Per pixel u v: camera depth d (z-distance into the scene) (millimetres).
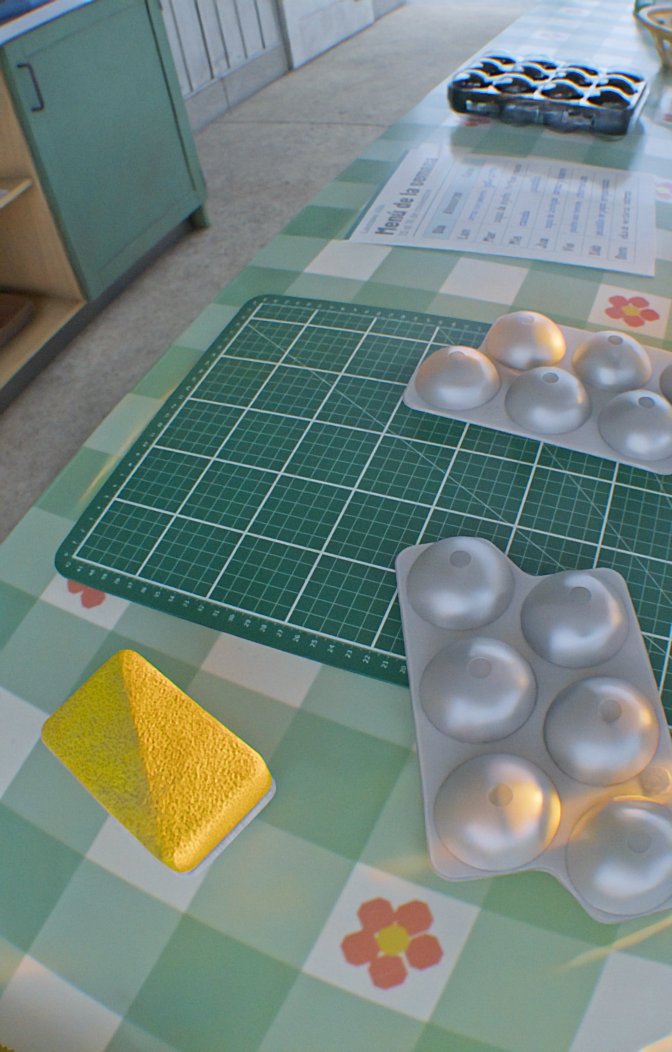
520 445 475
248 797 333
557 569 413
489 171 732
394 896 317
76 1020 289
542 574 412
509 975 285
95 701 363
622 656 370
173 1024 287
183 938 314
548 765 341
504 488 455
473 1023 273
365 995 288
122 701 361
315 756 367
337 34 3552
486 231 650
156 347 1894
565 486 449
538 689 367
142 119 1825
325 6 3380
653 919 288
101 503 494
